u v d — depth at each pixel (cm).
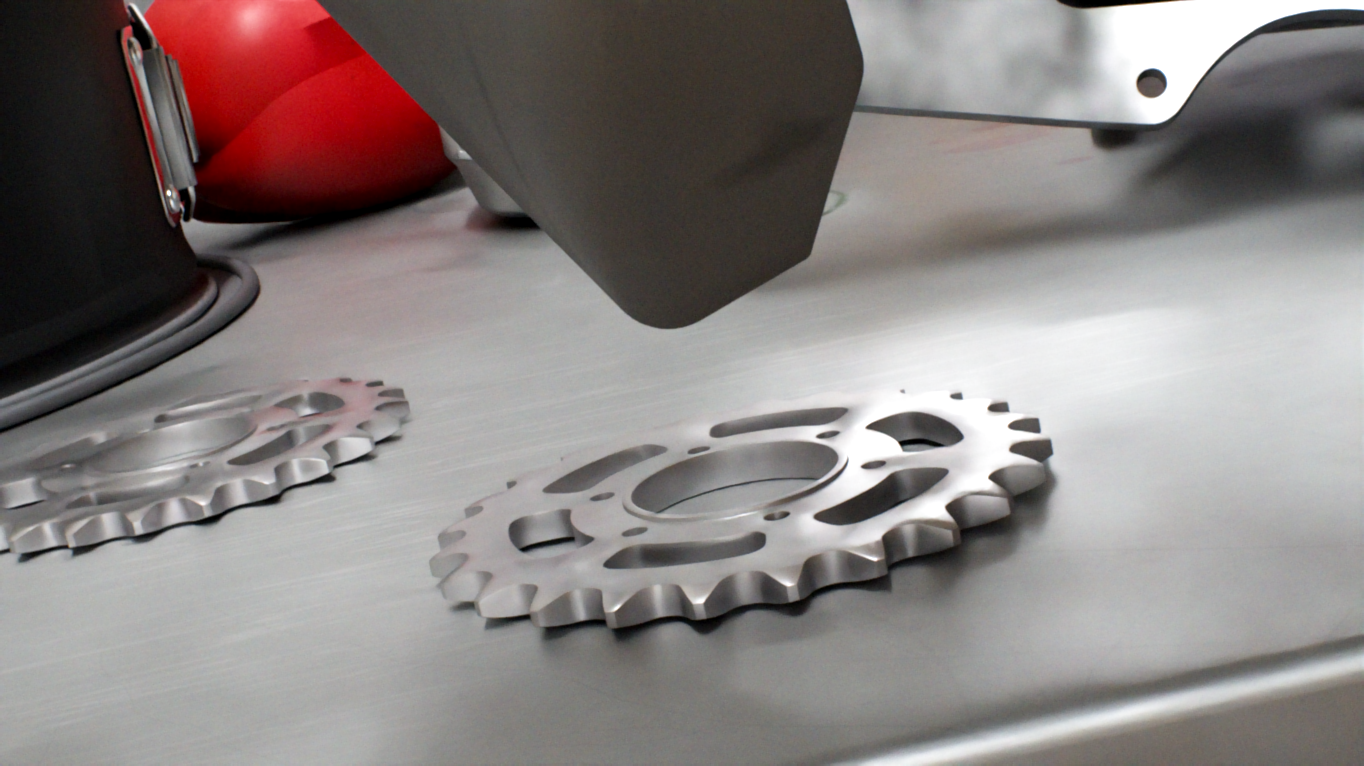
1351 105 42.3
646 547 23.5
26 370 40.3
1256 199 35.9
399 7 14.4
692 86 13.4
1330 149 38.6
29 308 40.5
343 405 33.6
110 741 22.2
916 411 26.3
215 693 23.0
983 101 34.2
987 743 18.3
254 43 52.6
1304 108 43.0
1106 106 33.9
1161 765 18.3
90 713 23.2
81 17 42.8
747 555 22.4
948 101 34.3
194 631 25.2
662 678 20.8
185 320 44.3
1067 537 22.2
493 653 22.4
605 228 14.5
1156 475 23.5
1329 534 20.8
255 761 20.9
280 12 52.9
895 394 27.2
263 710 22.2
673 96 13.4
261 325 43.6
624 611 22.0
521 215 48.1
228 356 41.1
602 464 27.2
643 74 12.9
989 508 22.8
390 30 15.2
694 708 19.9
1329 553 20.4
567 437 30.2
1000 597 21.0
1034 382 28.0
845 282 36.2
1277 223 33.9
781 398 29.9
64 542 29.9
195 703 22.8
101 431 34.9
